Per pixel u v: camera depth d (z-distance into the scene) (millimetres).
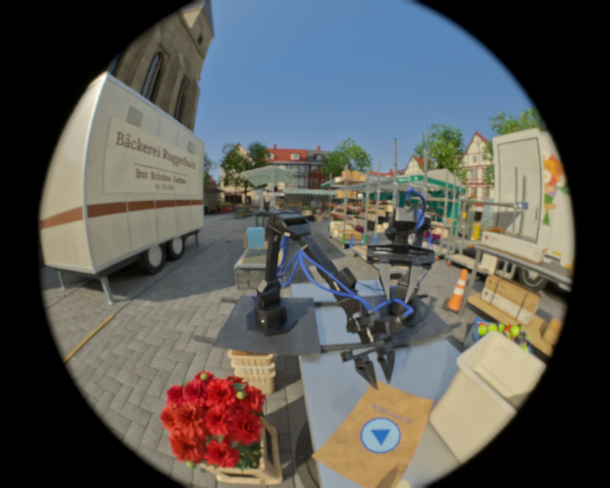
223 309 1579
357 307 408
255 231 2212
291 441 501
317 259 456
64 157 561
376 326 317
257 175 6953
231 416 258
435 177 5384
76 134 553
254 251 2440
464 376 191
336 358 518
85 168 714
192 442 169
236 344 527
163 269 2395
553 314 682
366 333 358
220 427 219
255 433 246
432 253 309
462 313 1344
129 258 1618
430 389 334
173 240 2724
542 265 532
